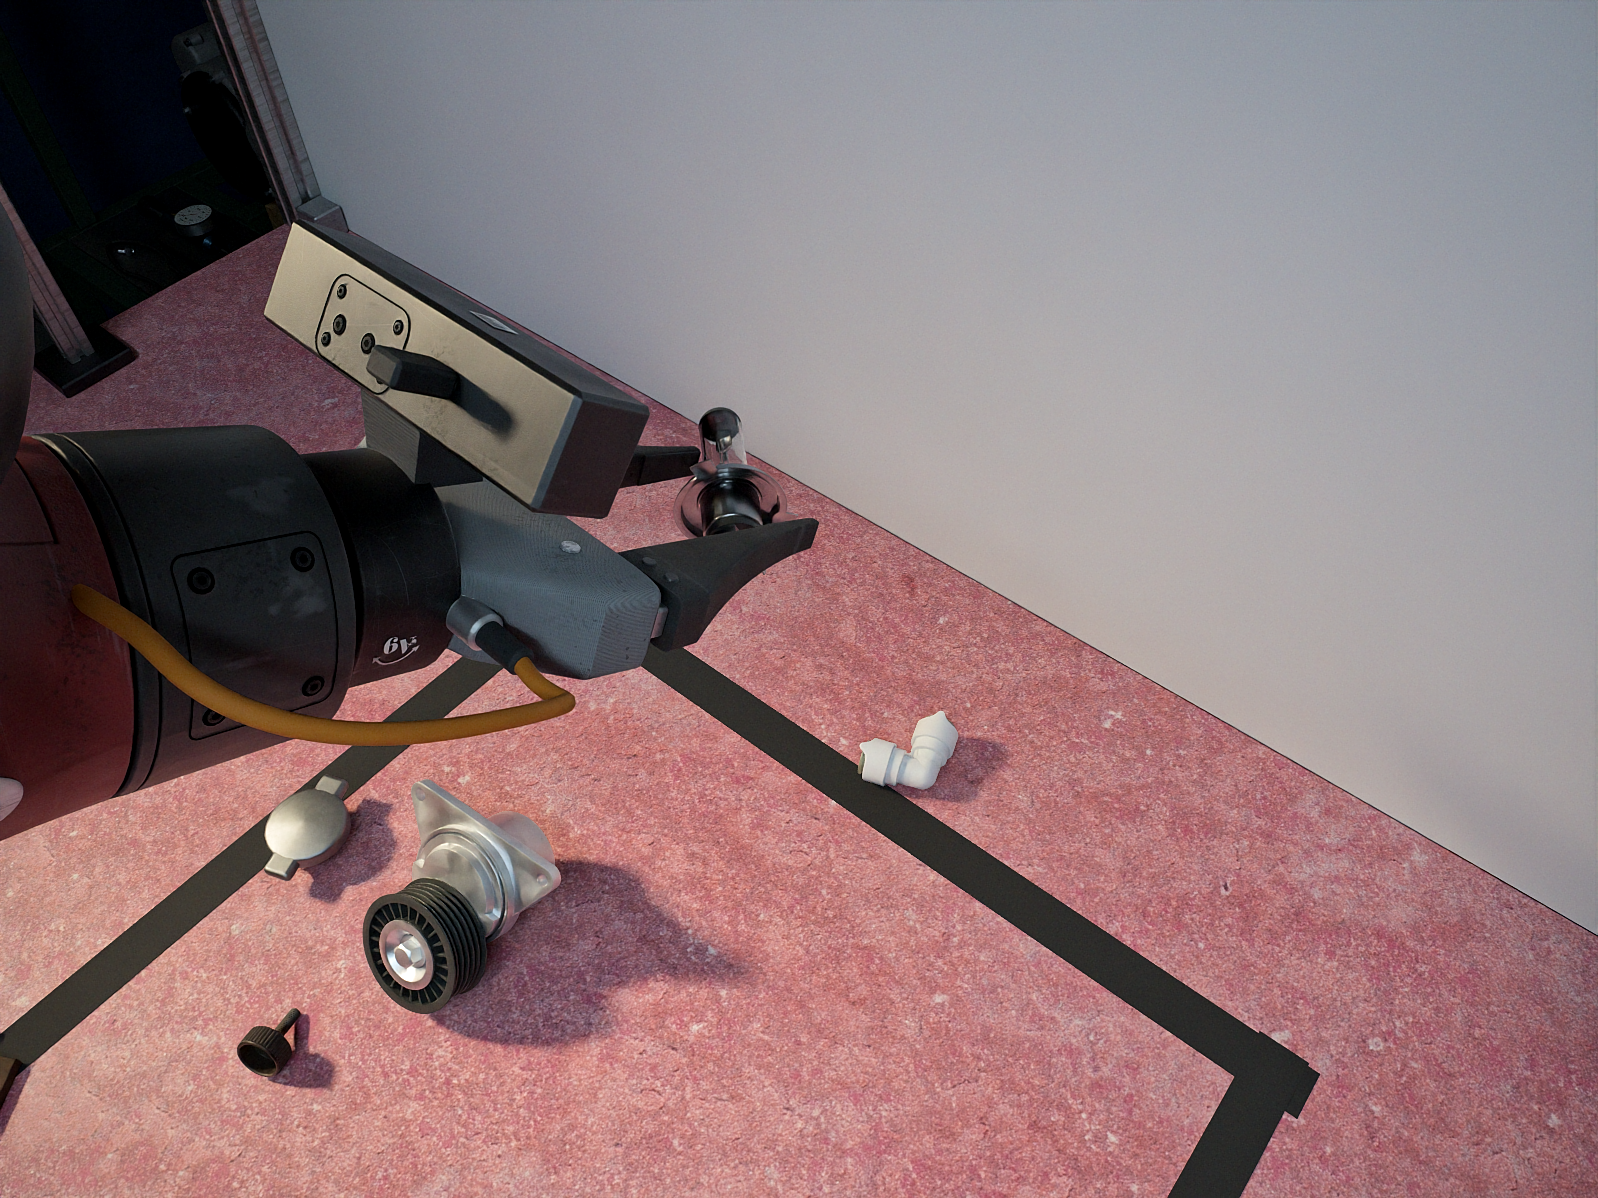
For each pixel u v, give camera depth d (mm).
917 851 608
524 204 792
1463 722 545
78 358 863
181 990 560
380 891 595
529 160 756
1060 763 642
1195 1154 508
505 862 538
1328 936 574
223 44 870
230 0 839
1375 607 538
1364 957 566
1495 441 449
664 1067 536
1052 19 461
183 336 900
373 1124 519
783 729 658
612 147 693
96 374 861
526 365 259
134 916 585
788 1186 502
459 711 667
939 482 691
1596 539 445
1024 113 497
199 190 1697
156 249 1586
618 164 699
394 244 955
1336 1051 536
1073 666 684
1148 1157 508
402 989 541
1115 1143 512
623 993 560
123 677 223
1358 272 444
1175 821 617
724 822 620
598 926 582
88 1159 507
